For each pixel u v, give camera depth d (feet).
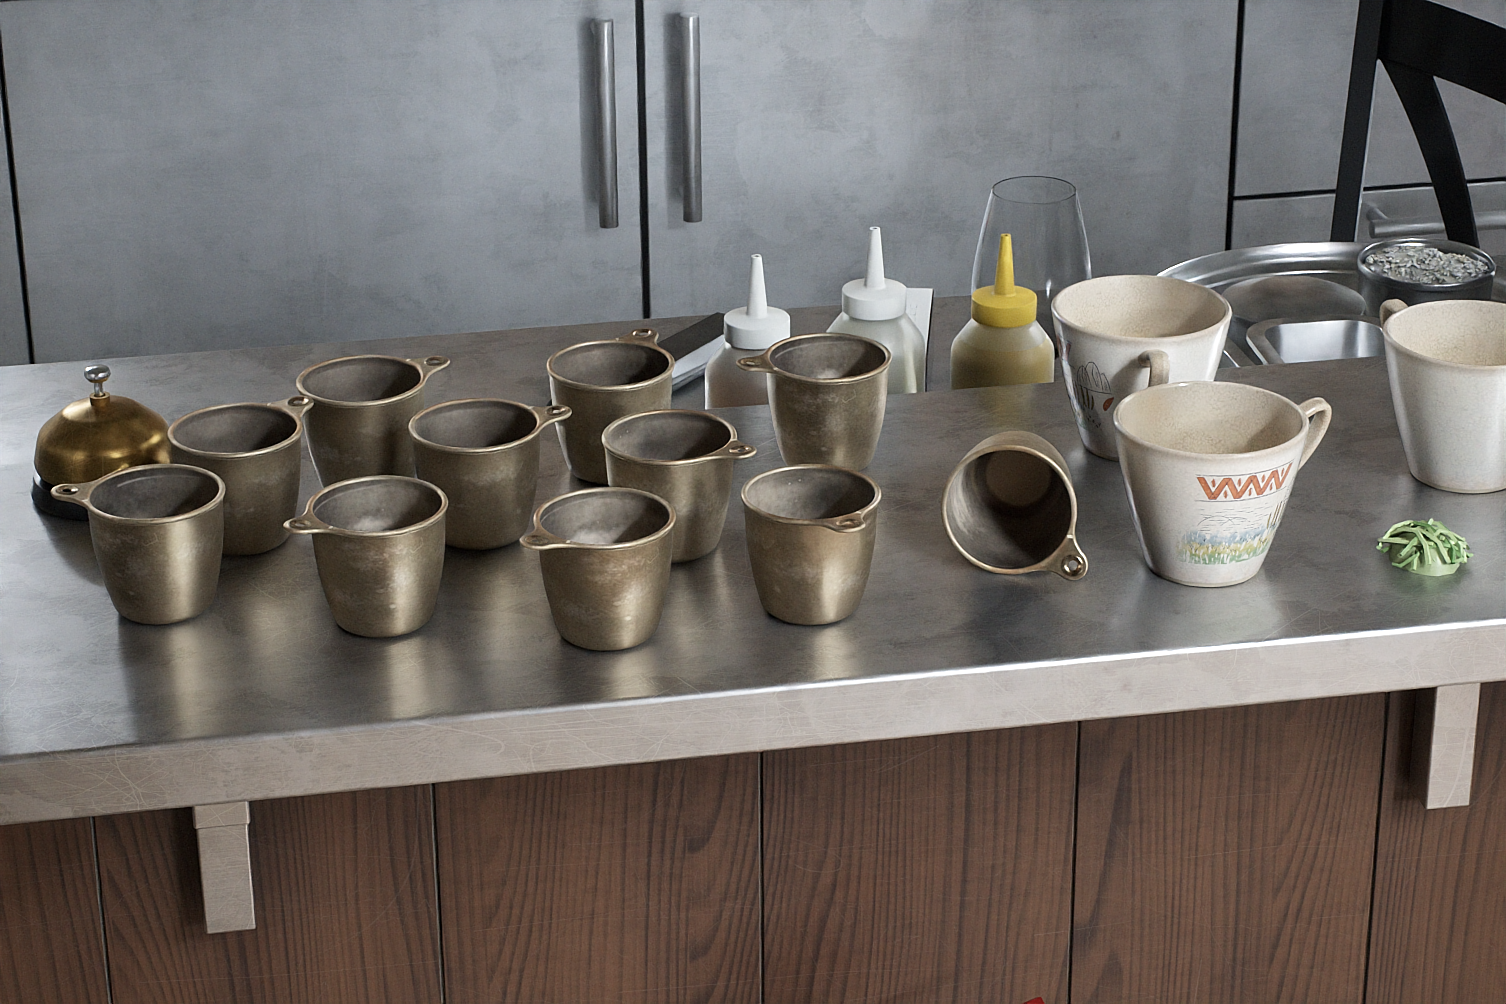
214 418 6.396
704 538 6.249
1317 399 6.225
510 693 5.808
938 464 6.679
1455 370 6.360
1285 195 13.148
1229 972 7.064
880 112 12.678
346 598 5.949
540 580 6.214
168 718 5.736
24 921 6.497
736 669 5.882
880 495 5.994
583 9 12.304
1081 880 6.902
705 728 5.833
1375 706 6.857
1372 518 6.431
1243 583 6.178
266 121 12.260
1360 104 11.248
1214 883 6.964
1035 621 6.043
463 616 6.081
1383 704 6.859
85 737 5.677
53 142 12.150
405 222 12.515
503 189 12.532
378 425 6.428
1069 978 7.012
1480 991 7.203
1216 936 7.020
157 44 12.071
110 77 12.090
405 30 12.215
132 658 5.941
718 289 12.854
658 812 6.654
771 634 6.005
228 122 12.236
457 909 6.661
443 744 5.753
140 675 5.881
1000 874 6.860
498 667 5.897
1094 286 6.780
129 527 5.932
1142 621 6.040
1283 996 7.114
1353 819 6.961
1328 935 7.071
